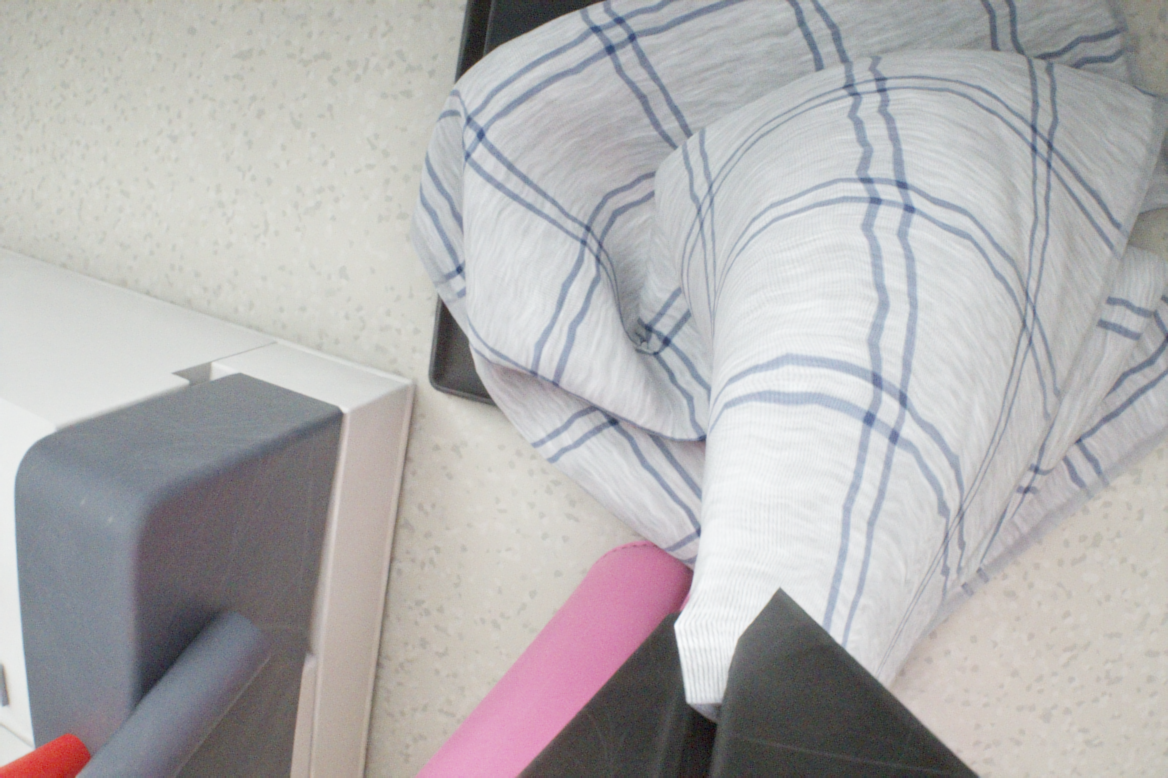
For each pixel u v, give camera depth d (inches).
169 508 6.49
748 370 4.14
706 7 7.48
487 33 8.69
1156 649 8.21
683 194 7.40
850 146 5.52
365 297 10.21
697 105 7.89
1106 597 8.32
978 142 5.77
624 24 7.64
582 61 7.76
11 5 11.26
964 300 4.85
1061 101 6.58
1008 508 7.30
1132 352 7.74
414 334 10.10
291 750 9.25
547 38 7.82
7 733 11.19
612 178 8.56
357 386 9.43
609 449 9.06
